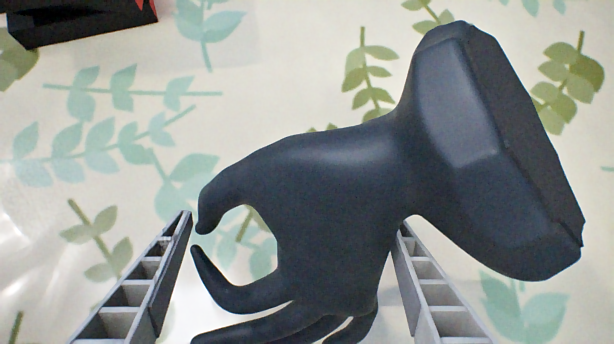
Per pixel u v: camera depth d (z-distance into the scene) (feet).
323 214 0.417
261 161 0.428
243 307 0.537
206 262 0.555
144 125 0.978
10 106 0.979
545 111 1.038
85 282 0.853
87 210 0.903
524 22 1.130
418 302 0.398
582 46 1.111
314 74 1.045
